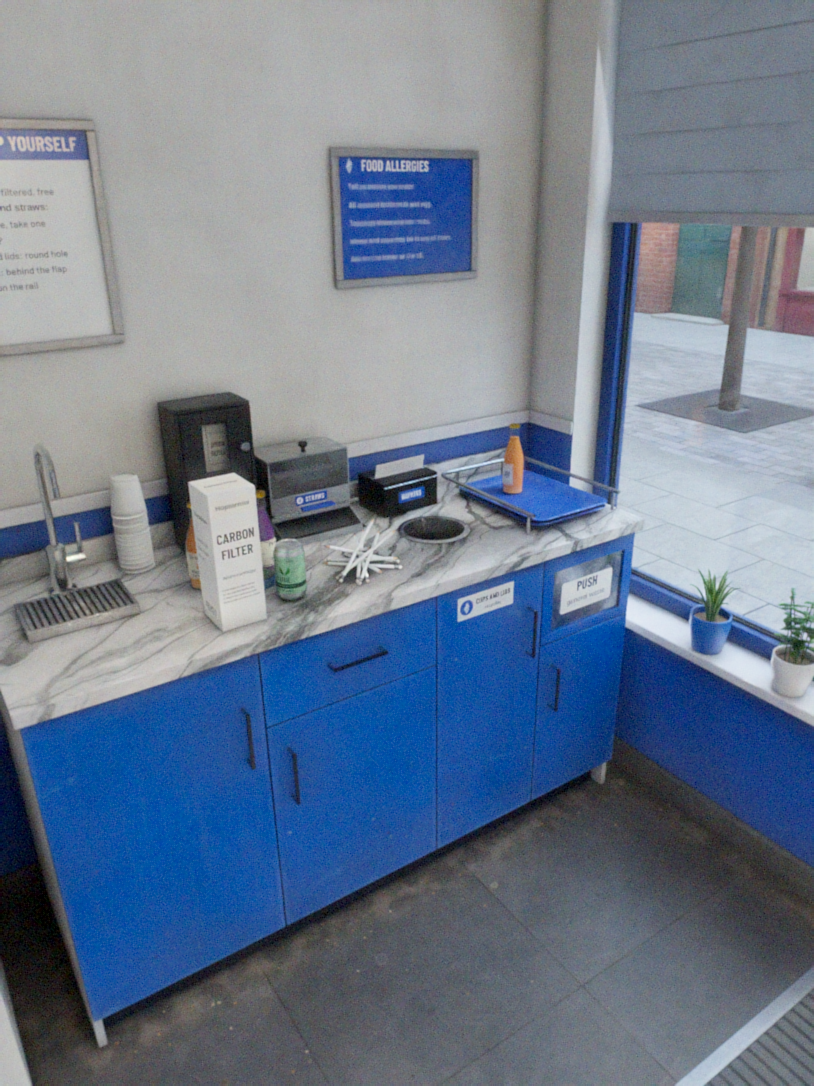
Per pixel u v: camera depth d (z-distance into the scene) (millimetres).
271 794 1771
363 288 2126
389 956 1966
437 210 2169
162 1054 1740
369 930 2038
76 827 1527
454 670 1969
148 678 1491
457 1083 1677
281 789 1782
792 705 1973
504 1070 1702
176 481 1903
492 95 2156
